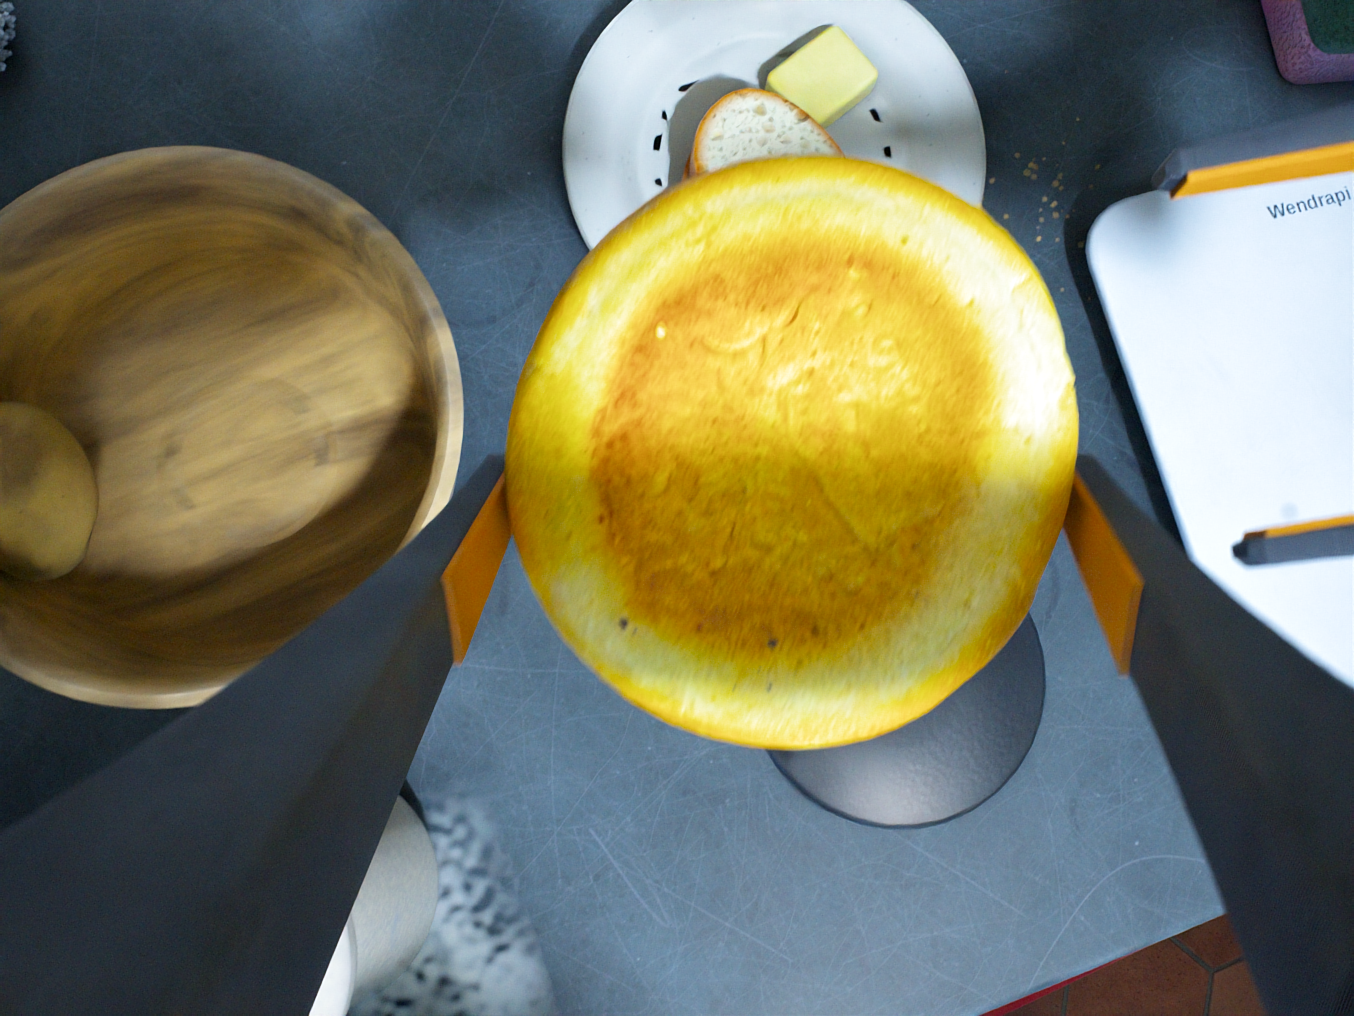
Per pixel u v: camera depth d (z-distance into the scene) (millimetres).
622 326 145
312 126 430
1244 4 455
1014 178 439
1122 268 416
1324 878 84
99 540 385
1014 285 143
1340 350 415
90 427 391
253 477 396
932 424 142
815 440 144
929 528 141
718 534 145
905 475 142
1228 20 453
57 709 394
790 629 143
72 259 361
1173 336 413
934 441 142
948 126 422
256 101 430
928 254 141
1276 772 95
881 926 395
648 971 390
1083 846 402
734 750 402
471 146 431
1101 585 139
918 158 425
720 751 401
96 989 77
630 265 146
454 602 134
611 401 145
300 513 395
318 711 107
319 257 377
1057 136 442
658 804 398
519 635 404
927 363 142
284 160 427
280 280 396
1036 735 407
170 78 430
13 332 361
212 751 102
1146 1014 1277
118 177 341
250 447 397
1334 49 422
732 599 144
